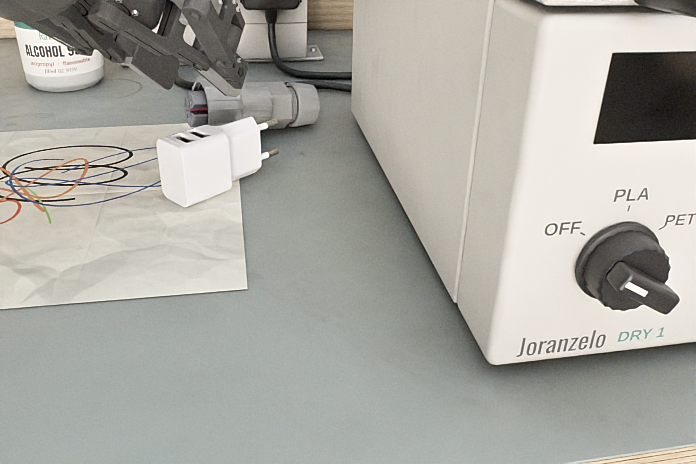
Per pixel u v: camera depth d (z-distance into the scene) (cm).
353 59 44.9
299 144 43.1
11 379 23.3
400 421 22.1
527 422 22.1
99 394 22.8
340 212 35.0
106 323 26.3
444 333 26.2
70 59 50.5
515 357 23.6
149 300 27.7
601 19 17.9
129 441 21.0
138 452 20.6
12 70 56.7
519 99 19.4
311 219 34.2
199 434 21.4
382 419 22.1
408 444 21.2
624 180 20.6
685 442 21.4
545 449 21.1
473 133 23.5
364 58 41.3
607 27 18.0
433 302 28.1
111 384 23.3
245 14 57.3
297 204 35.7
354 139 44.1
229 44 32.6
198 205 35.2
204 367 24.2
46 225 32.9
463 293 25.7
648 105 19.3
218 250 31.2
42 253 30.6
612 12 18.2
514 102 19.8
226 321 26.6
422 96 29.3
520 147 19.7
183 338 25.6
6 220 33.3
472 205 24.0
